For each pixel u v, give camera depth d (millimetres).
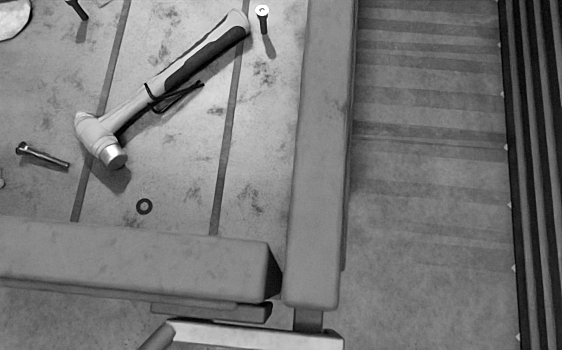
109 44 646
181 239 198
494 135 1379
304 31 648
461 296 1232
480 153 1362
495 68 1453
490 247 1273
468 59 1464
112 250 197
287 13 659
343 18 233
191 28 653
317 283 191
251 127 602
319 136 212
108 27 656
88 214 568
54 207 571
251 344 227
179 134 601
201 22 656
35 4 670
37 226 201
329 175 206
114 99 619
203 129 602
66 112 613
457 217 1301
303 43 642
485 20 1510
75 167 588
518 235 1245
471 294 1233
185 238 198
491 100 1417
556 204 1090
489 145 1369
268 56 636
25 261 196
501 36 1469
